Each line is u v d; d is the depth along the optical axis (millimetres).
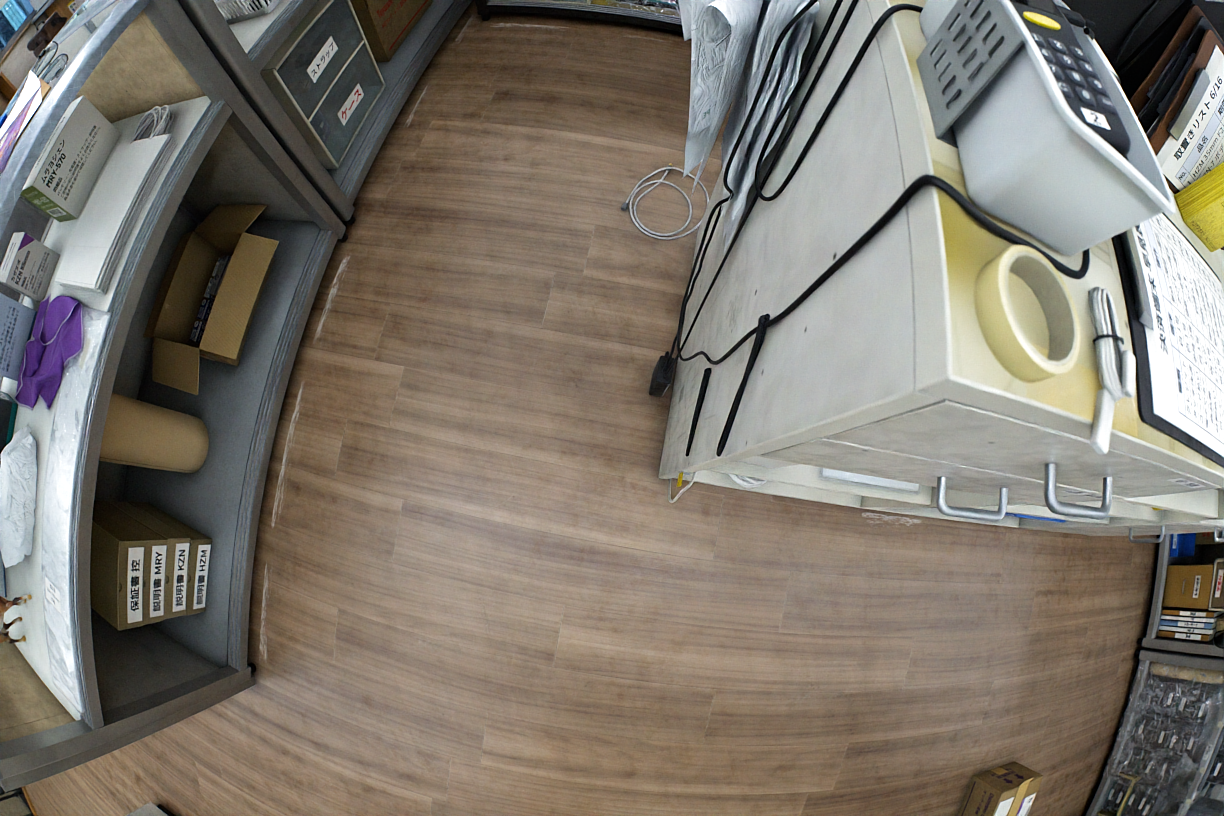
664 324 1139
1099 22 187
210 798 748
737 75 490
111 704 413
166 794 704
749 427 445
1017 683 1018
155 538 675
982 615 1055
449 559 997
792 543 1061
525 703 945
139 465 693
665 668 985
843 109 306
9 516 294
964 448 276
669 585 1024
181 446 804
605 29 1342
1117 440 183
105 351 436
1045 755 963
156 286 905
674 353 1127
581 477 1056
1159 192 118
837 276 296
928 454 315
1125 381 160
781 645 1012
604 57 1309
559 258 1152
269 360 962
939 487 401
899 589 1056
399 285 1109
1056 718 994
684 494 1066
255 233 1021
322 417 1031
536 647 974
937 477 407
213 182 835
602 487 1055
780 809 920
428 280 1117
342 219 1090
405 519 1005
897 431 267
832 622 1030
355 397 1048
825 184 335
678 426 908
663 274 1164
